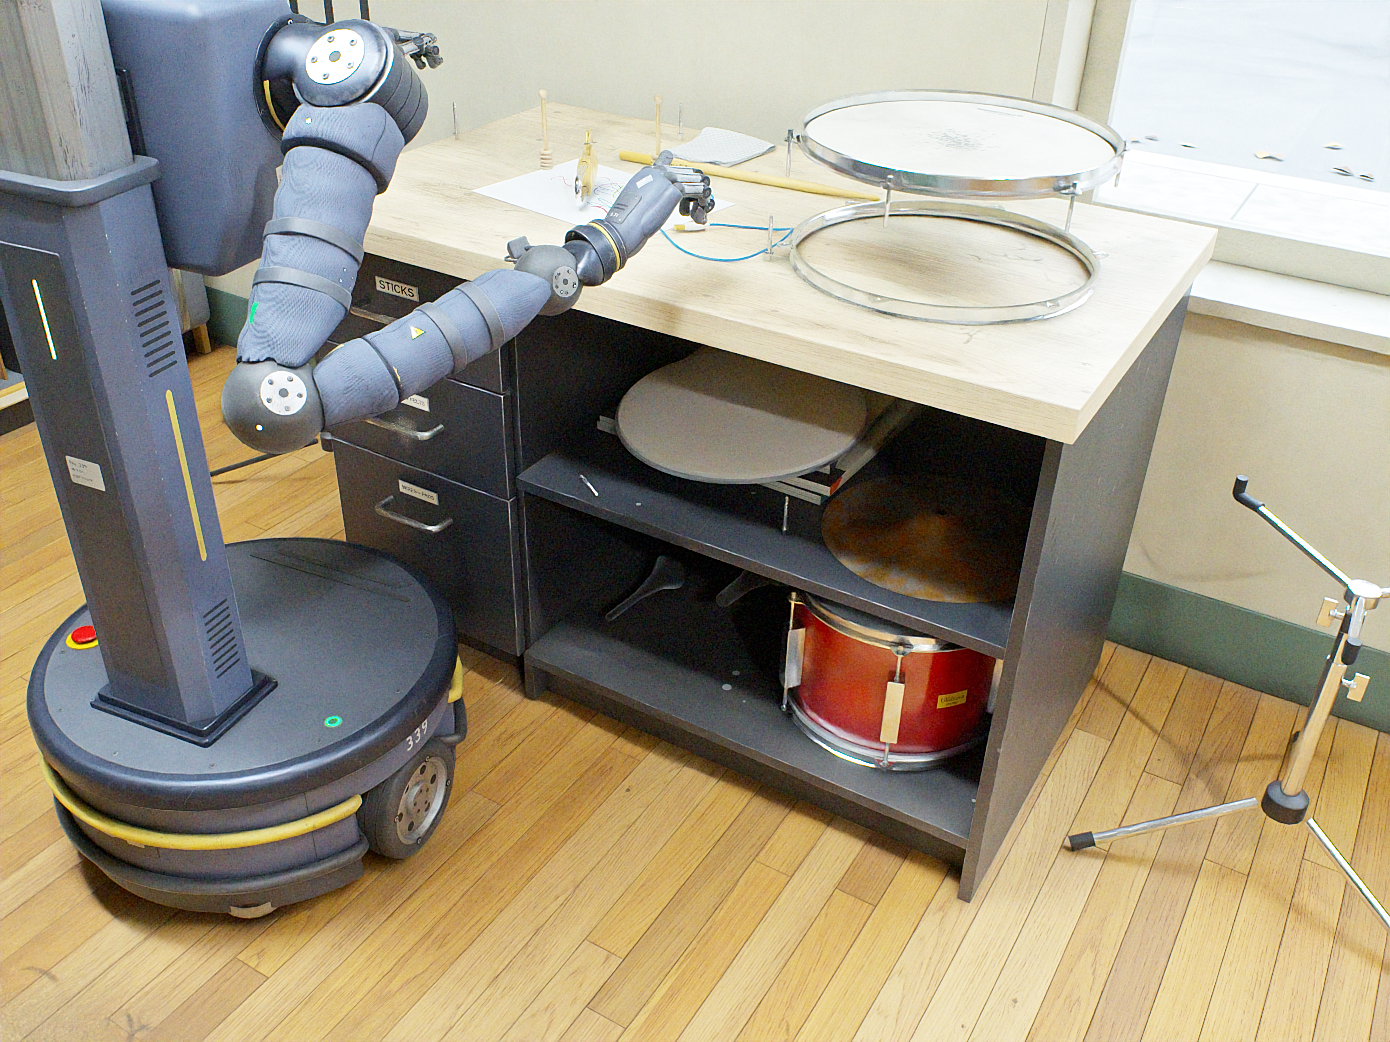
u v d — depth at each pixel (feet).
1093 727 6.441
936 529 5.312
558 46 7.190
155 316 4.183
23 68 3.690
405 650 5.438
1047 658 5.309
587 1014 4.943
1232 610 6.586
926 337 4.512
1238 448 6.210
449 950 5.181
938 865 5.635
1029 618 4.670
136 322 4.115
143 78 3.975
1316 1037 4.942
